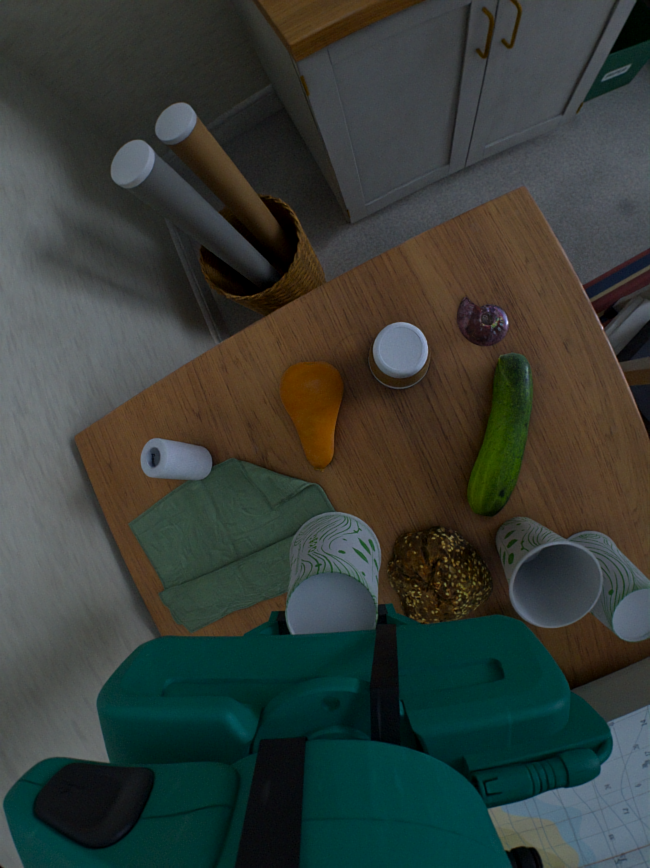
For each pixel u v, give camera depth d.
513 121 0.839
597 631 0.352
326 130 0.664
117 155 0.445
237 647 0.160
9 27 0.551
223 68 0.952
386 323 0.387
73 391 0.551
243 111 1.138
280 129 1.202
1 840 0.199
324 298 0.400
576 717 0.107
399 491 0.394
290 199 1.211
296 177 1.201
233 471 0.435
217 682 0.136
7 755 0.250
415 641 0.157
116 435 0.474
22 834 0.053
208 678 0.136
